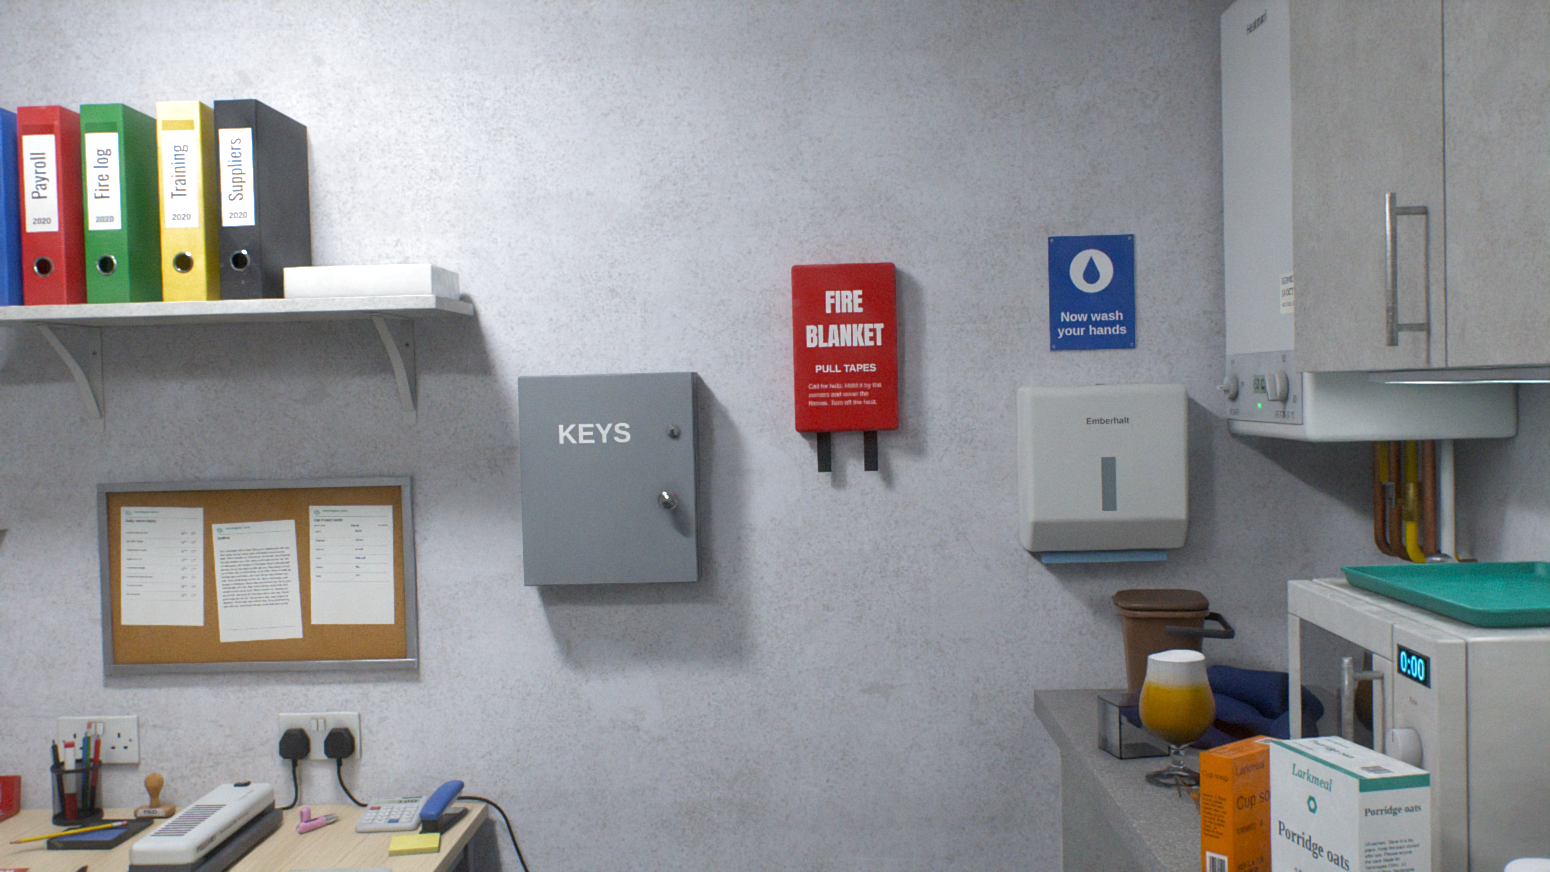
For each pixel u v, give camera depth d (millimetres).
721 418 2562
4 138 2340
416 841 2327
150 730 2612
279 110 2571
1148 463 2421
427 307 2310
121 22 2575
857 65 2536
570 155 2557
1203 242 2526
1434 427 2084
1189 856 1638
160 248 2461
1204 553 2543
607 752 2587
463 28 2556
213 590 2590
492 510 2580
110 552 2594
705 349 2559
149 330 2590
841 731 2572
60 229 2330
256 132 2316
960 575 2557
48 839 2369
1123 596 2396
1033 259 2536
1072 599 2552
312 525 2580
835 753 2574
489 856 2599
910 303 2546
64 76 2581
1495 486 2162
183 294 2328
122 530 2591
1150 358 2535
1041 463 2426
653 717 2582
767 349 2556
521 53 2554
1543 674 1457
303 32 2565
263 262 2330
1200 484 2539
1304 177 1985
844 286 2508
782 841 2582
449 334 2573
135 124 2371
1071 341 2535
